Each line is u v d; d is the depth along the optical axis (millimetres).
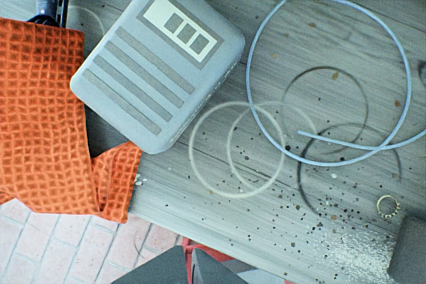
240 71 280
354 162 281
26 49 227
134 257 1098
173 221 285
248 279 841
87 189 259
